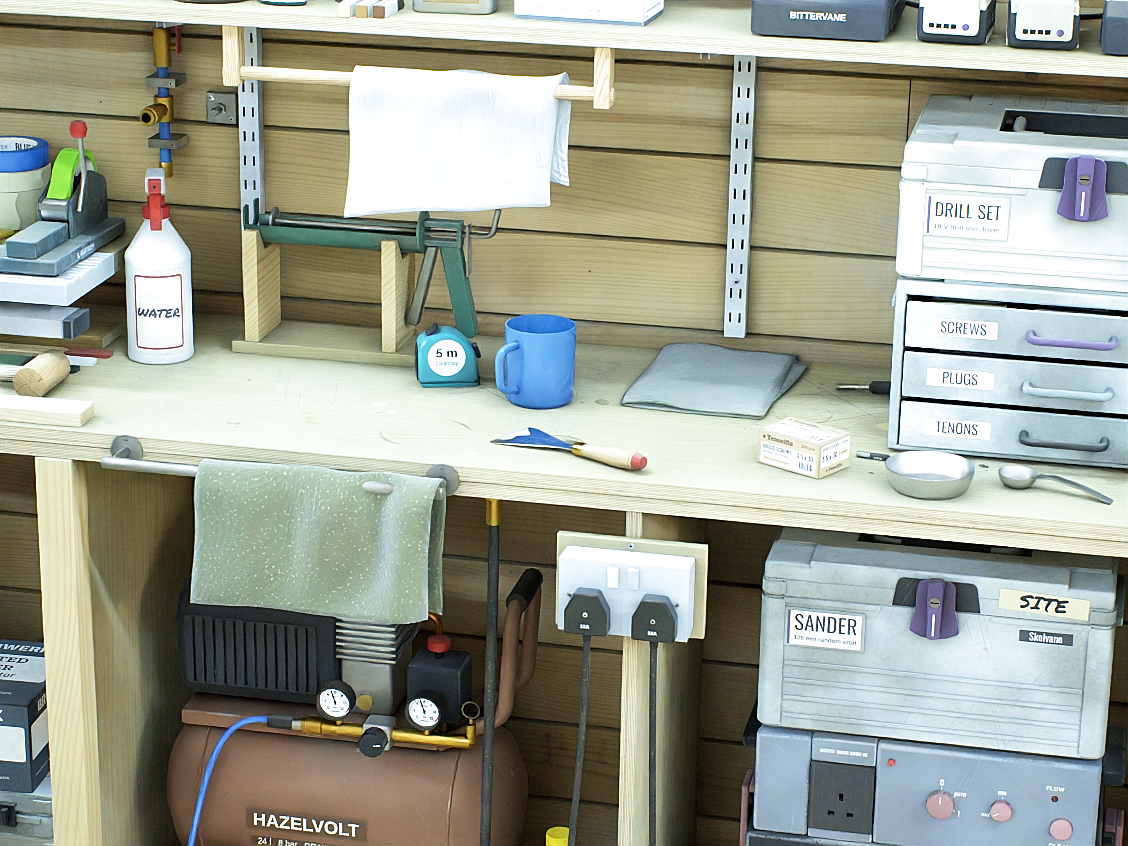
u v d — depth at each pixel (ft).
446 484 9.776
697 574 9.681
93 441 10.050
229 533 9.799
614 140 10.946
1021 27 9.369
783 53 9.516
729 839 11.829
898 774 10.175
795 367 10.928
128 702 11.242
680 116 10.854
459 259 10.836
